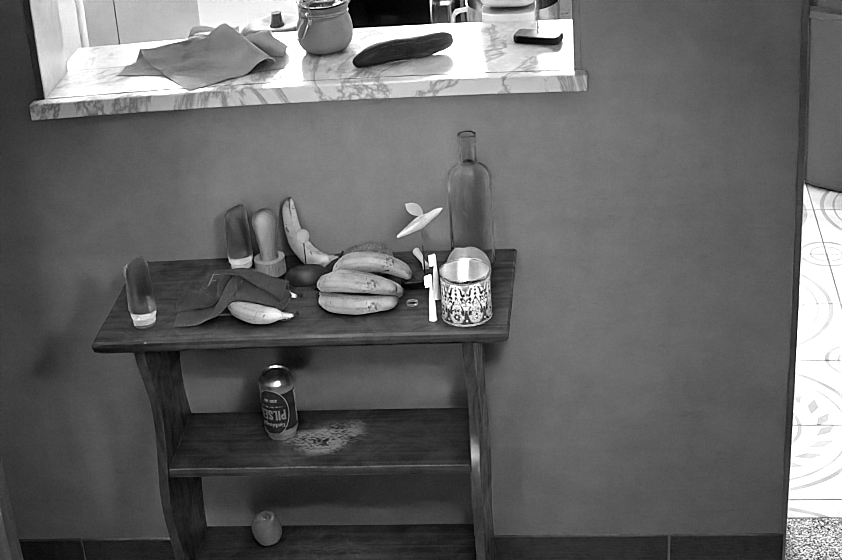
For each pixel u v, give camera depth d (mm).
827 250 4419
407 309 2761
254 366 3141
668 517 3230
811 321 4082
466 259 2717
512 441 3173
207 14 4687
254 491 3297
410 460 2911
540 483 3218
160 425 2925
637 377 3069
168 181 2947
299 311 2788
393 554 3109
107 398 3212
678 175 2842
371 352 3099
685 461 3157
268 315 2738
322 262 2898
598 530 3264
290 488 3284
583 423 3135
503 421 3151
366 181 2910
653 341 3025
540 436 3161
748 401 3071
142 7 5395
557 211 2905
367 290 2731
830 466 3525
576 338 3039
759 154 2803
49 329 3139
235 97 2815
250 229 2984
